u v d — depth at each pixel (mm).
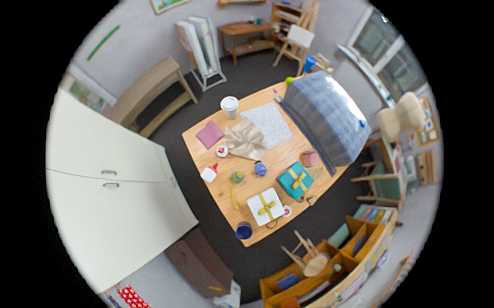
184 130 1614
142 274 469
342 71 1214
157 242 572
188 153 1547
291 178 528
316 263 719
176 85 1809
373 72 737
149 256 423
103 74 571
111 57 485
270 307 646
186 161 1526
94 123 363
